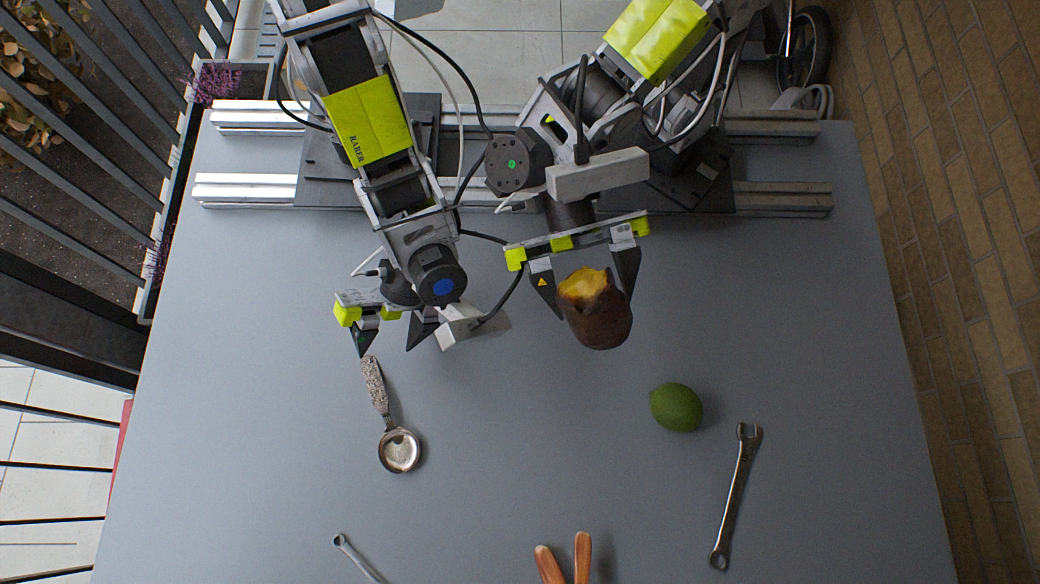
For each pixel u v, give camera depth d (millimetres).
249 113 907
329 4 537
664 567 727
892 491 763
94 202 1305
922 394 1404
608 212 893
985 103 1215
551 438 780
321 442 773
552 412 792
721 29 563
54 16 1220
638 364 818
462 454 771
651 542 737
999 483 1181
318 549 727
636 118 588
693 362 820
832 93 1563
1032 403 1106
